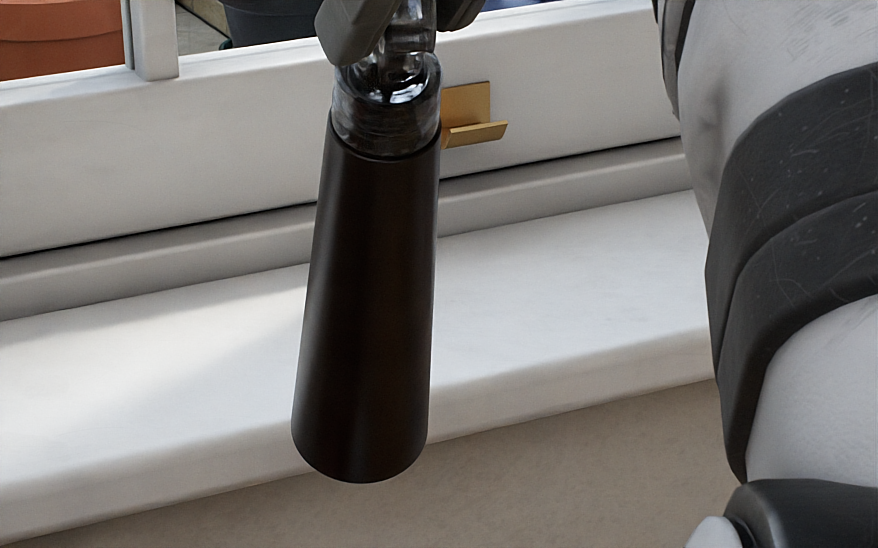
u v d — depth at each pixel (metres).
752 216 0.222
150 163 1.052
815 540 0.188
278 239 1.074
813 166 0.216
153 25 1.033
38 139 1.022
